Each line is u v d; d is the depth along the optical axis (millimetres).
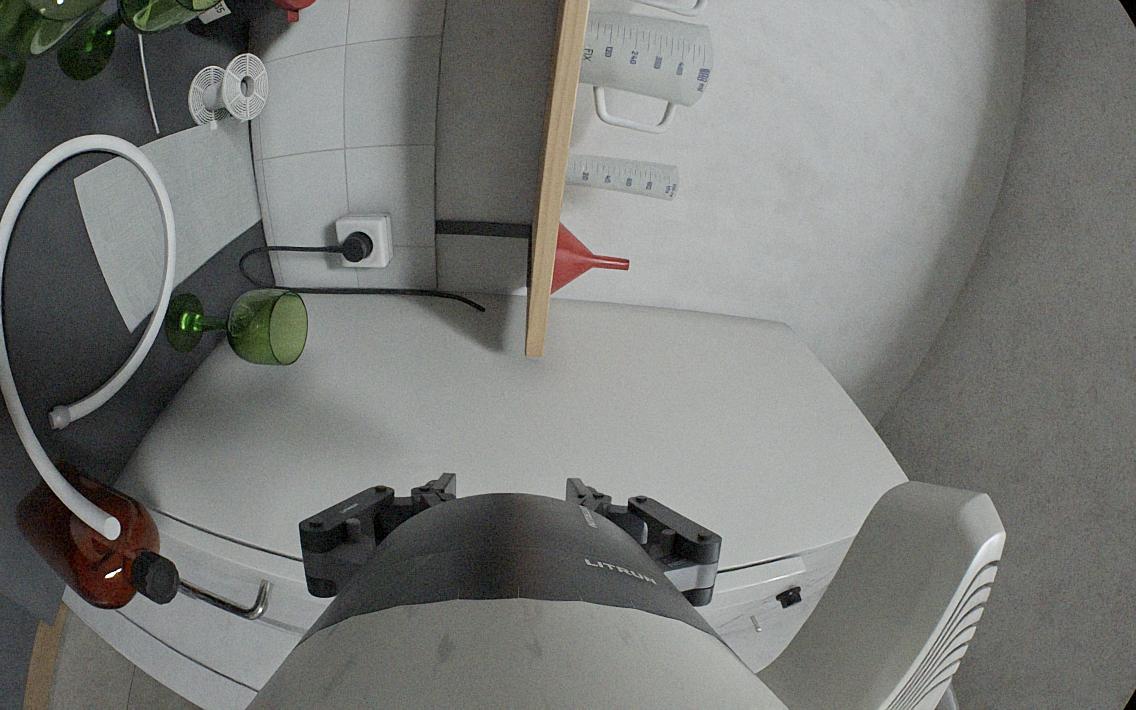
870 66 334
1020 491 367
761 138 436
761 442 374
